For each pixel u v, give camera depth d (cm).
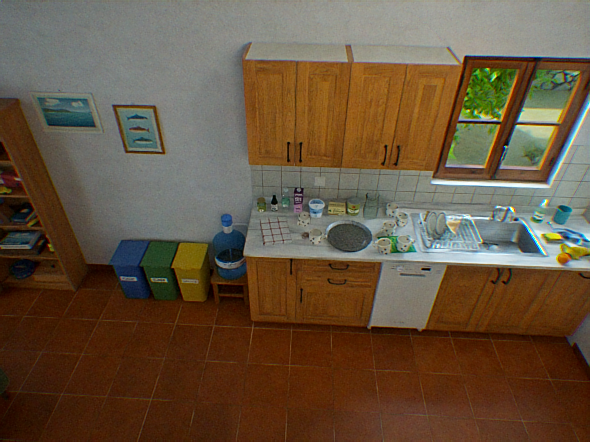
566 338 342.4
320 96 245.8
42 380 311.1
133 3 250.3
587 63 262.8
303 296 320.6
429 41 254.3
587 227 314.5
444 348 334.4
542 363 324.3
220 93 282.7
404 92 241.3
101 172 329.3
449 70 232.0
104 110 295.5
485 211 329.3
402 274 298.3
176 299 372.3
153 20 255.7
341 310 328.7
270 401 299.4
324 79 239.6
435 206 329.0
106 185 337.1
